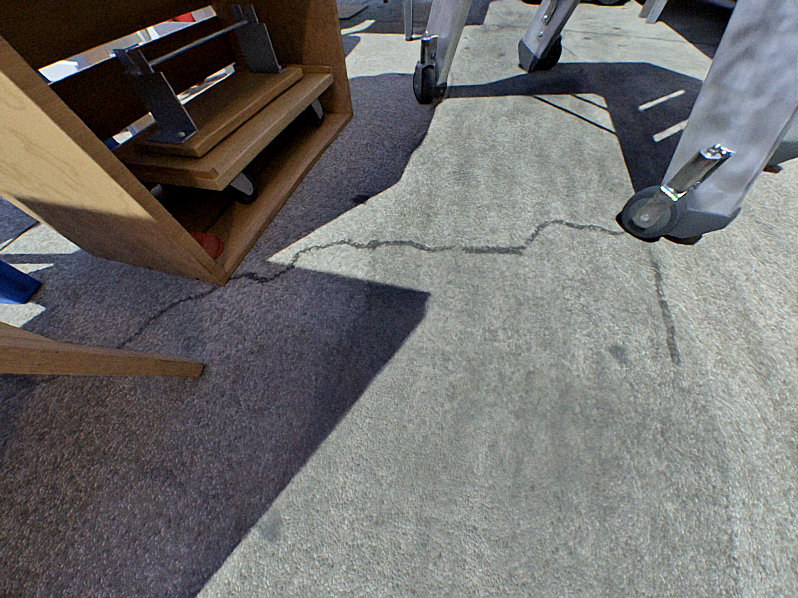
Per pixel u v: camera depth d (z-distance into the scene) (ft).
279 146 1.717
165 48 1.355
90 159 0.630
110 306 1.121
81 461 0.799
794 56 0.712
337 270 1.185
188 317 1.079
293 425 0.853
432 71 1.884
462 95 2.171
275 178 1.517
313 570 0.660
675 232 1.184
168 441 0.830
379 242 1.268
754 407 0.829
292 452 0.810
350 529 0.706
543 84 2.288
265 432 0.842
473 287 1.118
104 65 1.138
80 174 0.697
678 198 1.020
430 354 0.970
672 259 1.177
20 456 0.807
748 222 1.303
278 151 1.704
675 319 1.013
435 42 1.788
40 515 0.722
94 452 0.813
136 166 1.067
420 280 1.144
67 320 1.089
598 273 1.143
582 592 0.619
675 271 1.140
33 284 1.164
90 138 0.615
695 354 0.934
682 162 1.052
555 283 1.120
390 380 0.924
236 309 1.093
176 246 0.937
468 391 0.896
